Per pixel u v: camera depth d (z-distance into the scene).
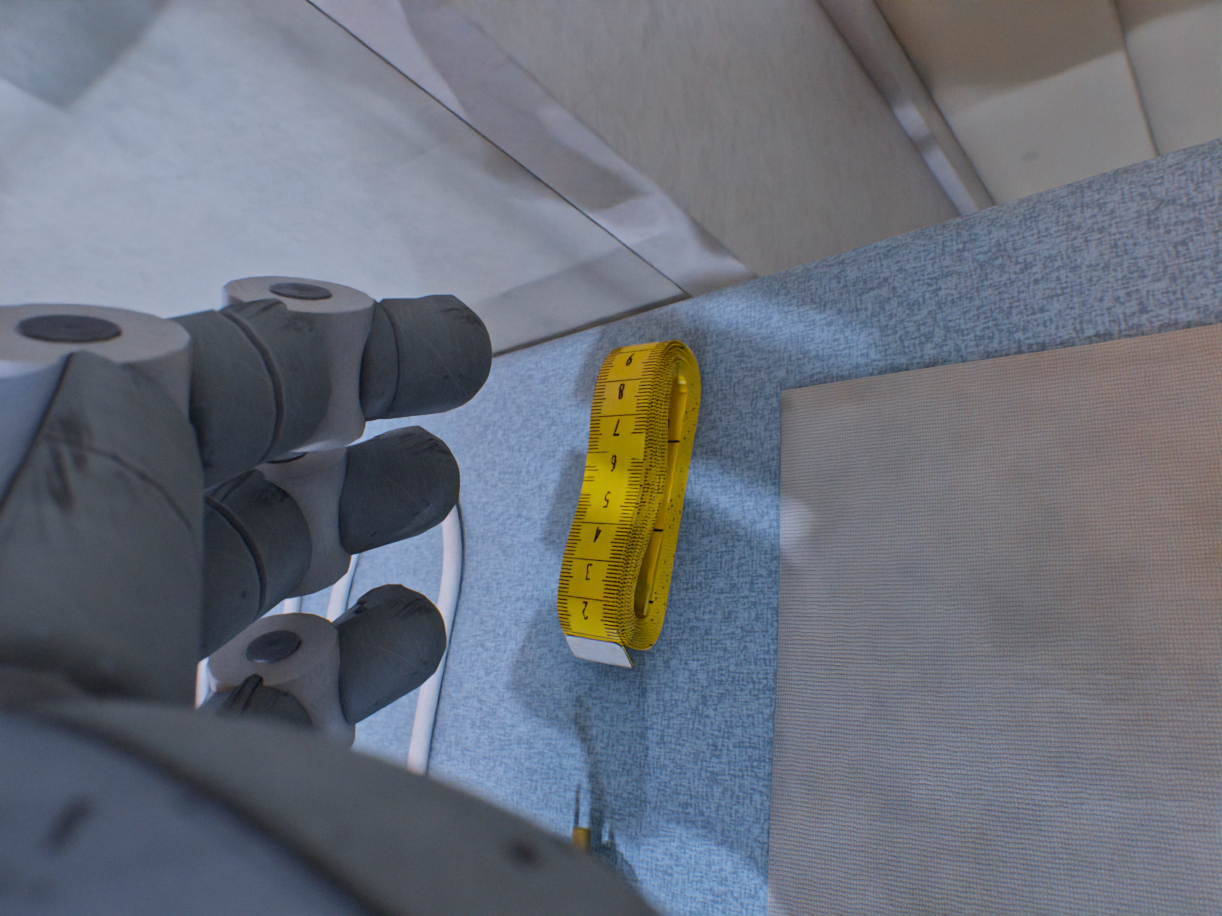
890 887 0.173
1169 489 0.160
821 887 0.181
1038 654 0.163
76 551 0.061
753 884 0.191
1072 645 0.158
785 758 0.195
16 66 0.244
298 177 0.283
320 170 0.279
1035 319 0.190
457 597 0.284
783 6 0.377
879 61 0.445
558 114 0.245
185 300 0.376
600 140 0.254
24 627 0.052
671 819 0.209
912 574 0.188
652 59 0.282
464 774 0.258
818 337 0.225
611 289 0.337
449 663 0.277
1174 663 0.145
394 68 0.233
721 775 0.204
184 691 0.061
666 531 0.230
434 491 0.178
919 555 0.189
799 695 0.197
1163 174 0.182
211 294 0.369
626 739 0.225
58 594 0.056
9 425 0.081
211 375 0.112
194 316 0.117
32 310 0.107
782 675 0.201
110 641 0.056
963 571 0.180
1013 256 0.198
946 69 0.485
